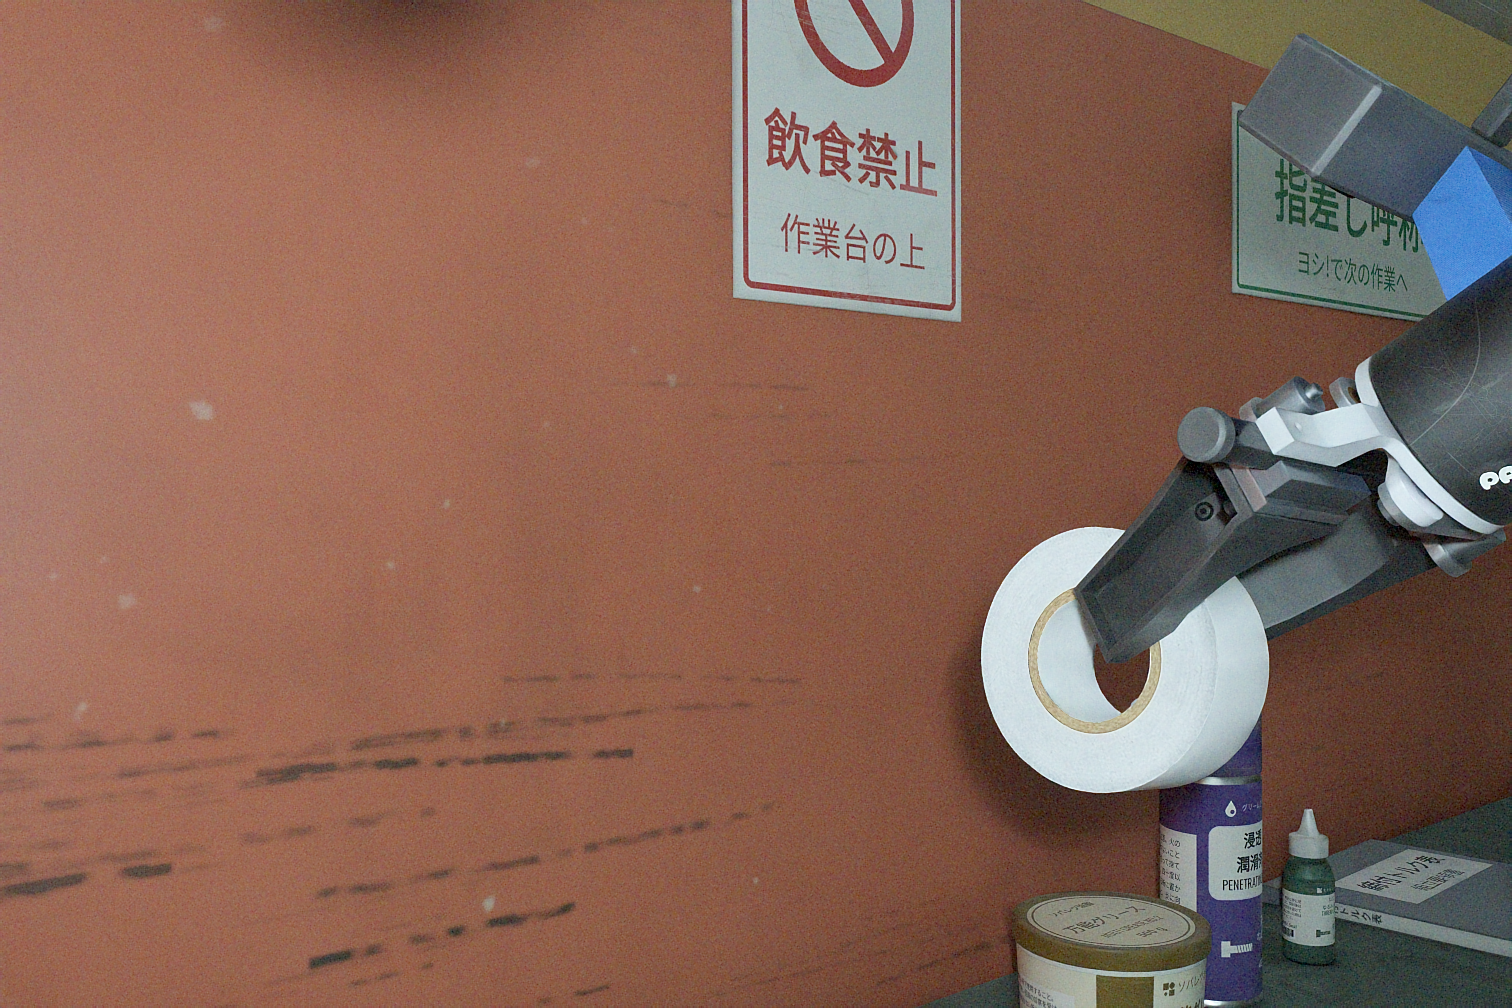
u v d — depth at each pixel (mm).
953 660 935
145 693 600
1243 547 358
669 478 781
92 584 586
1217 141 1139
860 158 874
